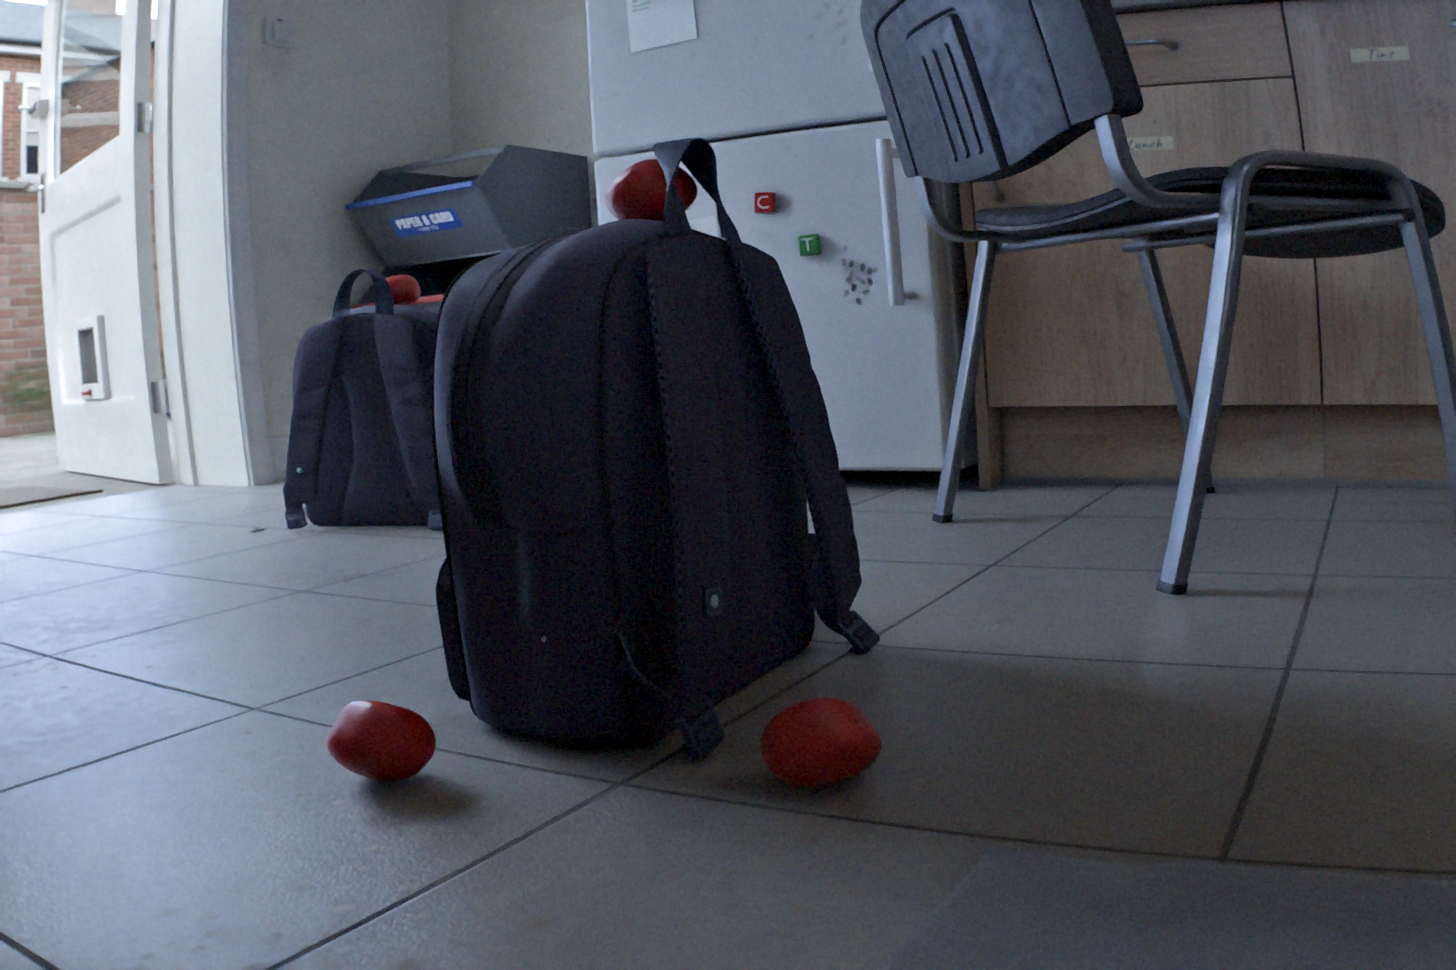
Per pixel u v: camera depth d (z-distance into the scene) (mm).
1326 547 1204
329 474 1740
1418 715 663
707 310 750
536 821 607
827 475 880
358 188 2668
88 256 2746
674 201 758
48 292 3011
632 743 719
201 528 1805
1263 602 990
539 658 705
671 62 1880
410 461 1665
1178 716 715
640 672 711
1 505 2228
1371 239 1256
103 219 2631
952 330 1814
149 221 2450
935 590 1132
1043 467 1853
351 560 1452
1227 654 842
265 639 1039
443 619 788
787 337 848
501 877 535
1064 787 616
